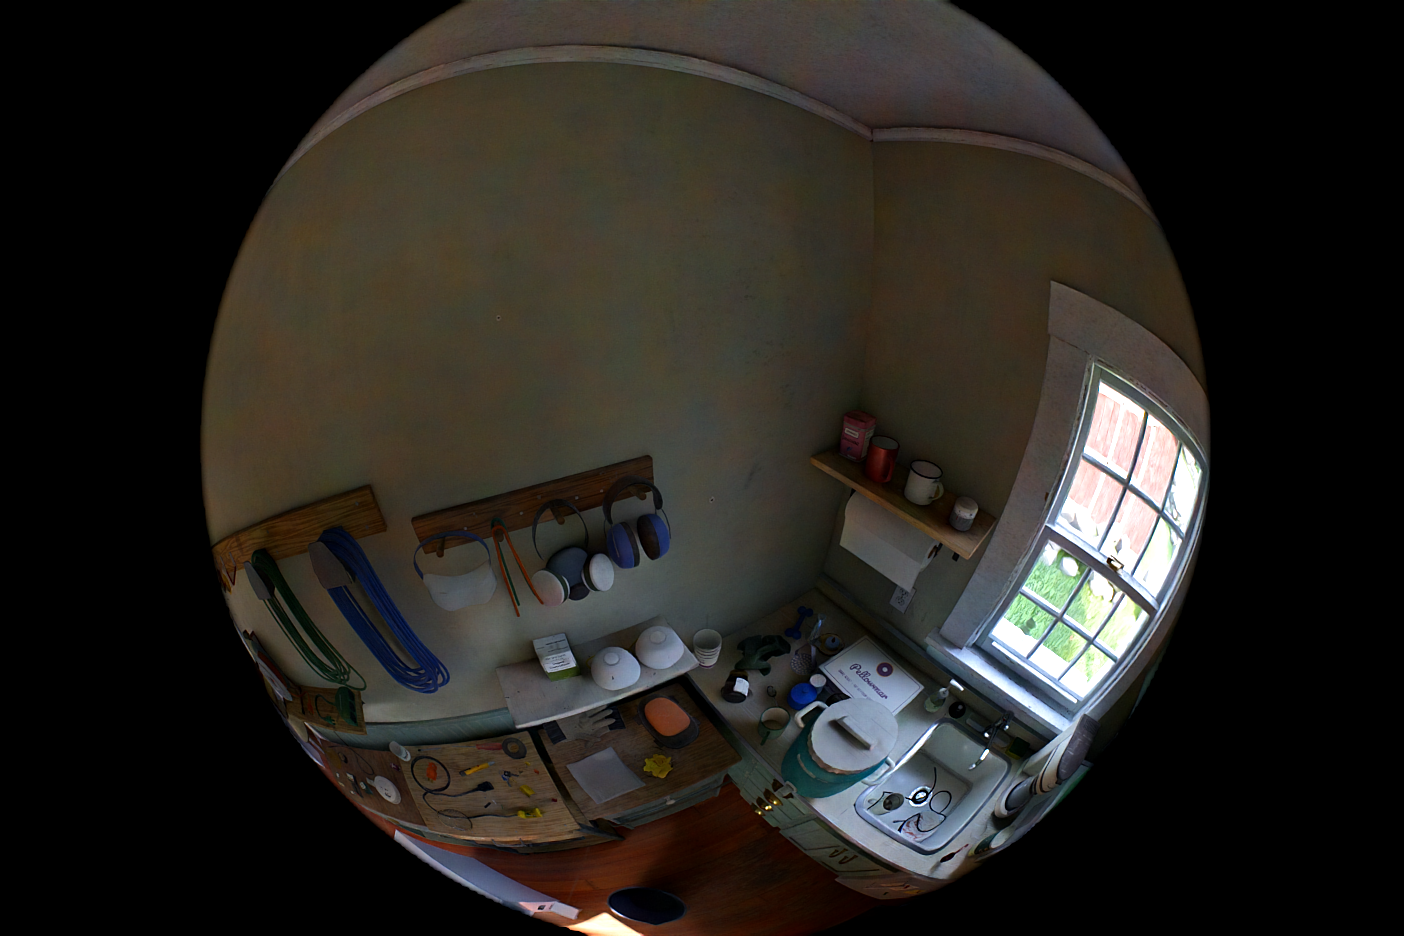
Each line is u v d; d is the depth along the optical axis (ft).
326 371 1.184
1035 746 1.546
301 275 0.835
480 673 2.409
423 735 2.193
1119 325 1.130
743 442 2.973
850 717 2.076
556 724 2.803
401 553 1.778
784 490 3.482
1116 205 0.640
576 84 1.273
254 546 0.817
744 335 2.598
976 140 1.567
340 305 1.119
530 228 1.606
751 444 3.028
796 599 4.475
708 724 3.117
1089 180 0.793
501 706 2.660
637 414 2.397
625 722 3.082
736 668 3.539
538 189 1.525
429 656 1.877
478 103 1.039
